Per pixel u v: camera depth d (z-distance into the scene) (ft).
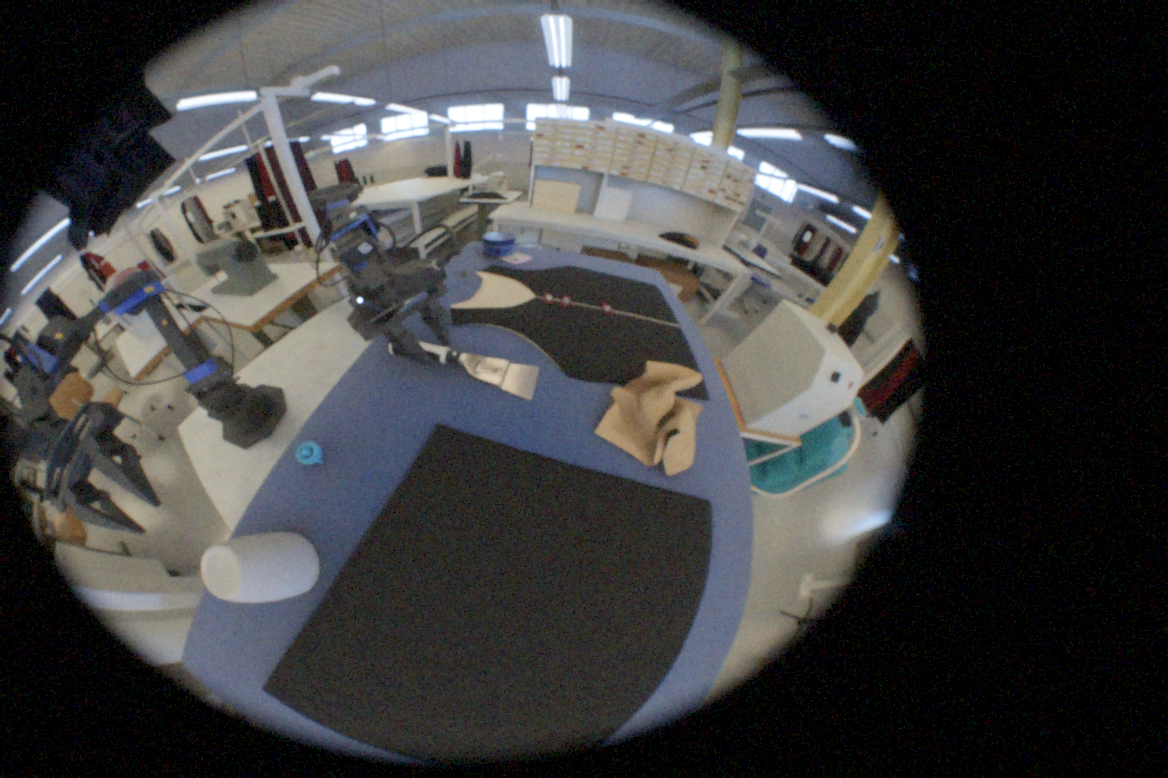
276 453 1.406
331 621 0.420
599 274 1.908
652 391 0.839
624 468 0.796
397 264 8.928
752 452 2.659
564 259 2.157
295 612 0.439
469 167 10.544
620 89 11.007
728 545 0.472
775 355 1.612
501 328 1.408
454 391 1.107
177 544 2.080
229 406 1.388
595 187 5.806
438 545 0.632
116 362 6.182
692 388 1.014
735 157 2.735
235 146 9.131
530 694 0.220
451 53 11.547
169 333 0.988
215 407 1.316
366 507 0.751
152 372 5.398
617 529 0.617
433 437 0.917
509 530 0.660
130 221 9.412
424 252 7.403
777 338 1.596
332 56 8.338
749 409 1.887
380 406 1.063
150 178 0.477
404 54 11.655
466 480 0.788
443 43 9.721
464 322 1.447
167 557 1.808
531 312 1.499
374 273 0.879
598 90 12.068
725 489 0.641
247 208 10.691
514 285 1.771
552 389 1.087
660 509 0.636
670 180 3.982
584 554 0.575
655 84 8.706
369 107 19.031
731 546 0.464
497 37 8.452
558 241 10.492
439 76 14.572
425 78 14.955
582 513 0.677
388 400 1.085
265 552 0.441
